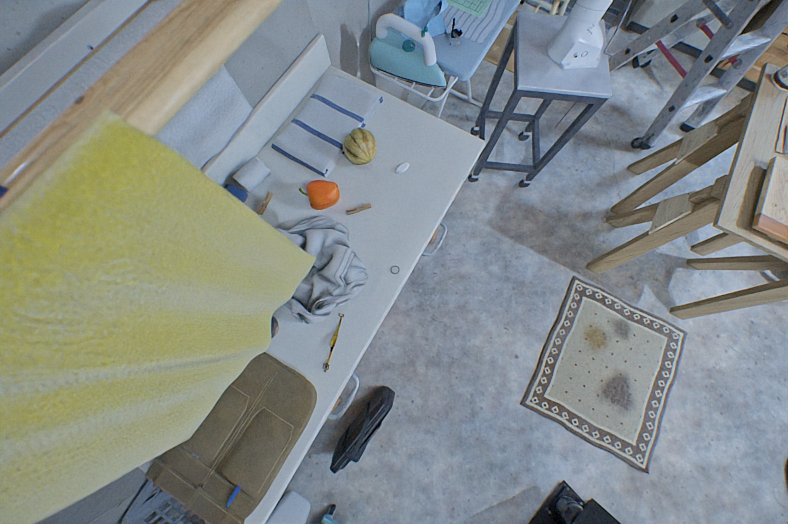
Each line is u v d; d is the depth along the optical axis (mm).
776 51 1696
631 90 1961
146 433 322
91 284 183
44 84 369
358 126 766
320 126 768
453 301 1574
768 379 1502
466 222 1693
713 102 1684
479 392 1459
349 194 740
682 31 1693
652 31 1542
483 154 1468
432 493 1345
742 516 1345
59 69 374
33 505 234
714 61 1361
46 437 210
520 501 1343
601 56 1084
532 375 1485
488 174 1776
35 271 154
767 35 1401
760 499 1363
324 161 732
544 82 1048
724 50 1318
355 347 645
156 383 295
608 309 1572
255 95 685
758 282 1634
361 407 1432
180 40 225
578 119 1184
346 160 765
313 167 734
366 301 672
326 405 614
